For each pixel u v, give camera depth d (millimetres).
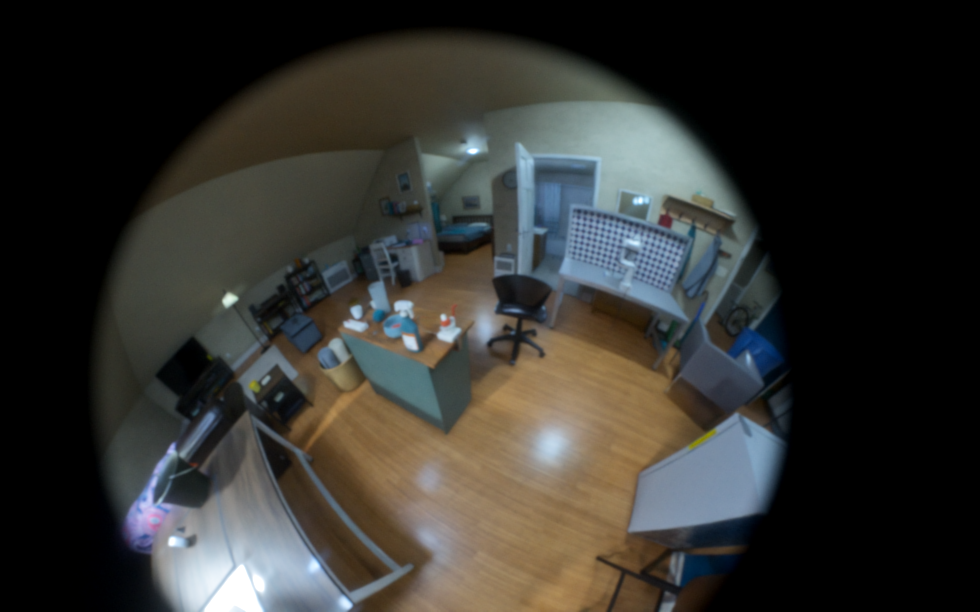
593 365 1625
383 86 529
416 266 3297
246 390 2283
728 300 1427
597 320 2089
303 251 3215
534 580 680
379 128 1244
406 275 3278
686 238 729
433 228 3085
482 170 3803
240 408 1078
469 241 4318
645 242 1112
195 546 302
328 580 338
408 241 2945
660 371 1380
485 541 909
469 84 591
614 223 1225
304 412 1790
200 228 927
